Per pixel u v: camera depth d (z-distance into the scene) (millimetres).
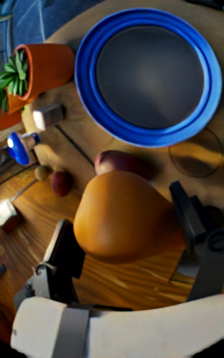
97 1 363
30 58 92
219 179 146
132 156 185
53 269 62
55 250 68
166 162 191
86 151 291
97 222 63
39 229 339
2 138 1767
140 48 104
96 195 71
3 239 307
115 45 116
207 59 67
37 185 540
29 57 92
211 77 79
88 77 161
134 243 60
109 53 128
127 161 174
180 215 54
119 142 224
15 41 1045
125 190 69
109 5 65
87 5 420
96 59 141
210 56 59
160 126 161
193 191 187
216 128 116
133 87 145
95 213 65
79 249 88
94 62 143
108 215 62
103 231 60
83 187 403
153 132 163
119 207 63
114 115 185
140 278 195
